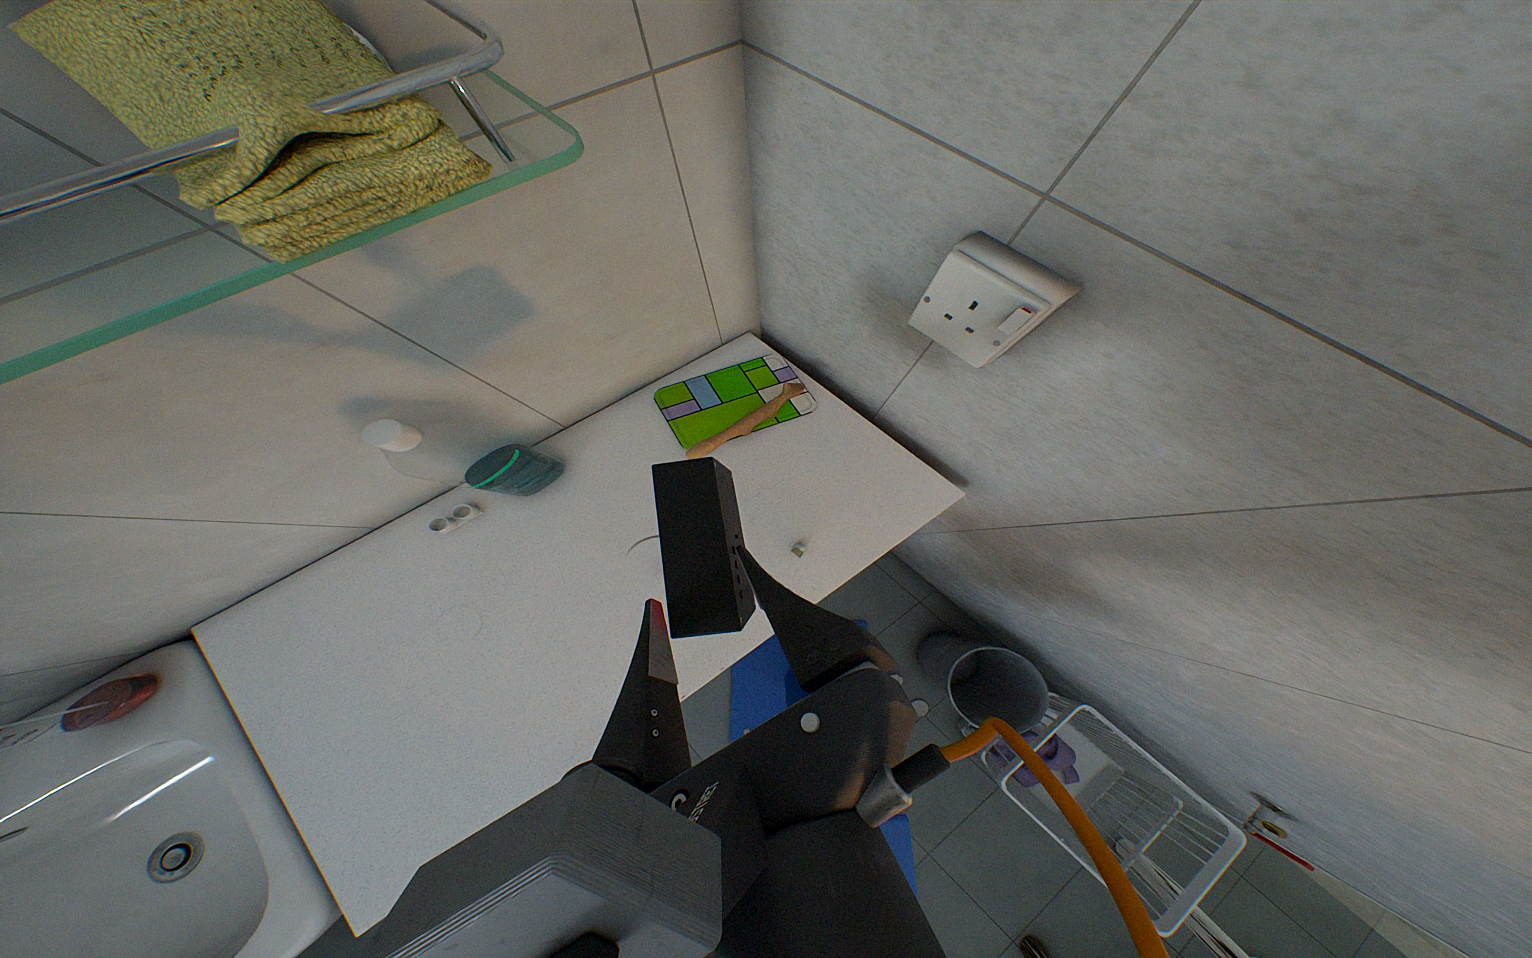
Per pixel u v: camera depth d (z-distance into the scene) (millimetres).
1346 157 142
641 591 473
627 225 341
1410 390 175
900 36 206
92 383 230
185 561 376
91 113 160
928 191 260
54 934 460
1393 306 160
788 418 555
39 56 145
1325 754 442
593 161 282
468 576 479
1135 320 233
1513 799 309
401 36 188
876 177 279
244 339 254
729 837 76
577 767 75
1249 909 983
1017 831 1037
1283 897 992
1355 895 993
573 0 210
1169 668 547
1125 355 253
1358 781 438
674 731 145
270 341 263
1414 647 268
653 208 341
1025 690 974
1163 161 174
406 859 383
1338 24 124
